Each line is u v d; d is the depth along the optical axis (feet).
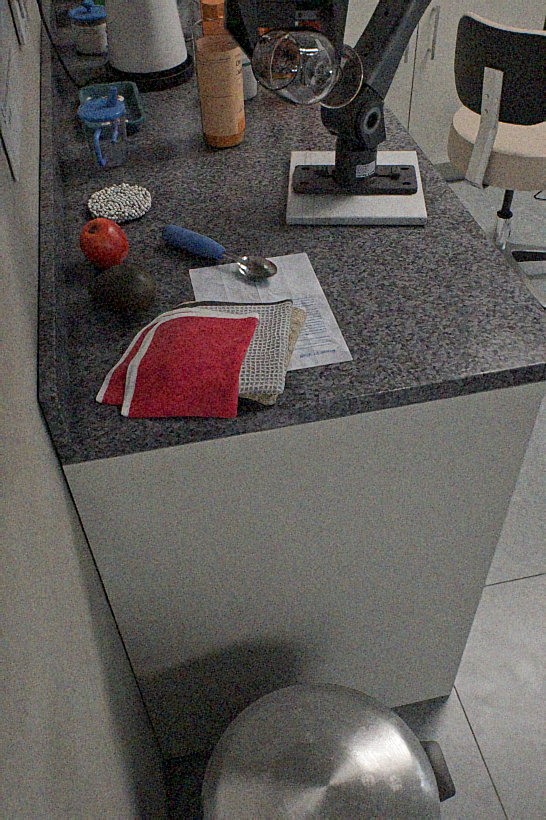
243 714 3.354
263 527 3.292
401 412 2.958
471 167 6.856
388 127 4.416
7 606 1.712
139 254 3.553
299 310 3.077
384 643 4.313
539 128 6.978
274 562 3.500
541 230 8.966
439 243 3.547
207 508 3.118
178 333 2.924
